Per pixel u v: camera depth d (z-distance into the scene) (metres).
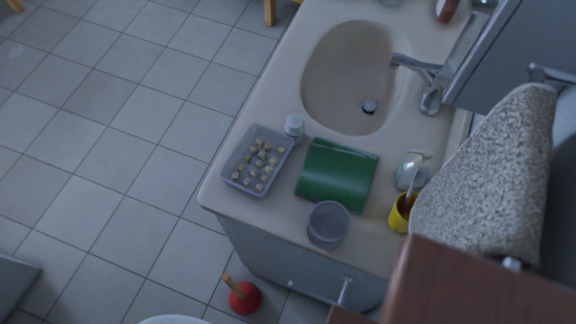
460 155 0.530
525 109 0.397
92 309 1.581
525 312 0.152
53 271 1.648
